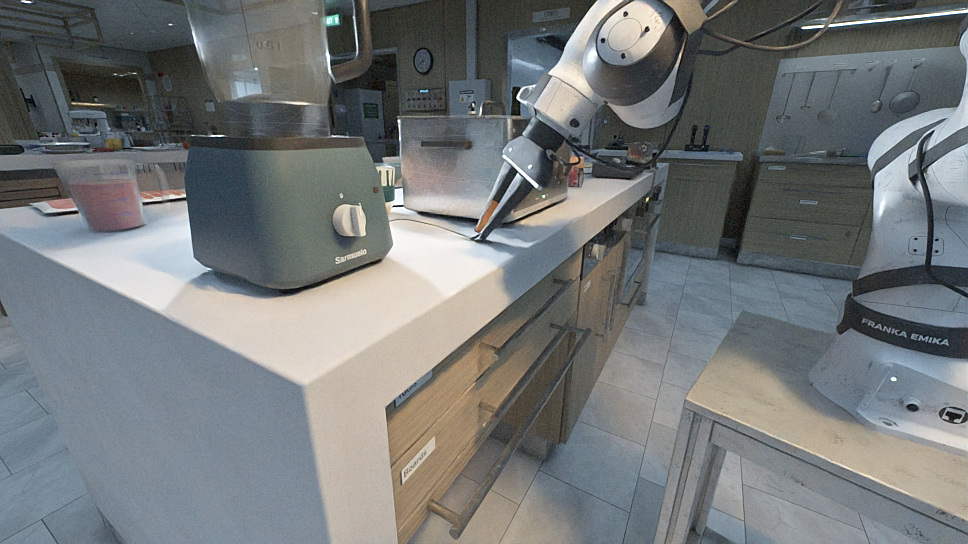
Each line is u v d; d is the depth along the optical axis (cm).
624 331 221.8
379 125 837.1
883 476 42.7
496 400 69.5
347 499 35.1
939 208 47.7
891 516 42.3
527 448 136.6
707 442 53.9
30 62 743.2
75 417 82.9
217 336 34.9
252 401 33.9
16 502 119.1
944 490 41.2
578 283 105.7
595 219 97.2
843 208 287.0
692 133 361.1
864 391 50.6
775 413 51.8
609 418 154.7
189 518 57.6
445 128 73.8
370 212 49.8
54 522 113.1
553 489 124.0
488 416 67.6
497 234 69.8
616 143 384.7
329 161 44.4
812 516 116.8
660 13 37.8
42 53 711.0
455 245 62.9
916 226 48.1
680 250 359.4
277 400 31.3
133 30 644.5
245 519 44.3
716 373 60.1
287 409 30.9
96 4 509.4
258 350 32.8
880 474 42.9
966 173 39.3
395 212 87.2
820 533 111.9
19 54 759.6
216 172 42.2
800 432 48.6
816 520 115.6
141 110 1254.9
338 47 563.2
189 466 49.8
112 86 1205.4
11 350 198.0
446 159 75.7
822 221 295.2
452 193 77.4
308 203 42.1
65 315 60.4
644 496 122.0
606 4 48.6
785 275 311.4
